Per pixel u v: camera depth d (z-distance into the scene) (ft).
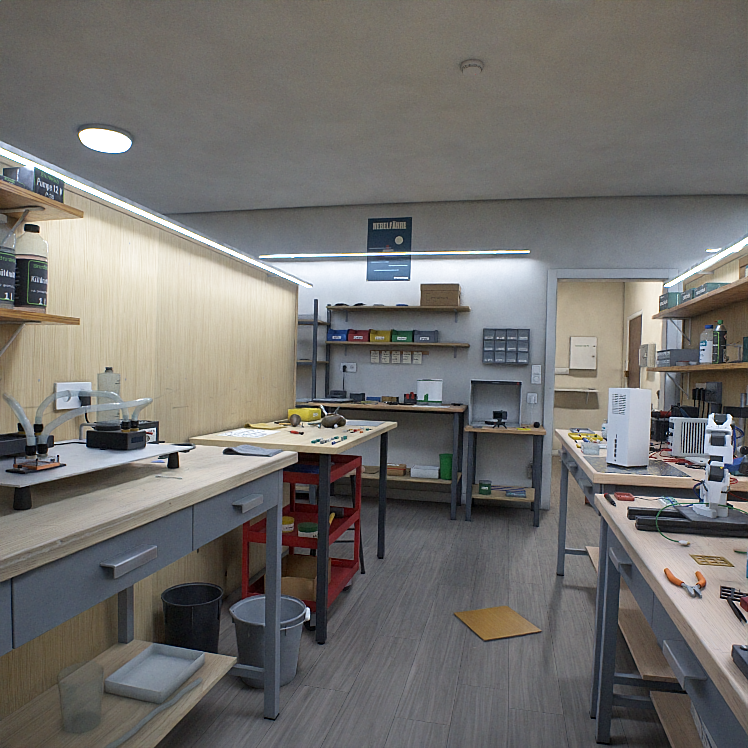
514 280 16.459
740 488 5.732
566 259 16.123
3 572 2.492
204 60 9.282
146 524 3.739
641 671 6.120
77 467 3.836
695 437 7.299
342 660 7.412
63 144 12.931
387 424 11.147
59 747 4.554
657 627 3.717
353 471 10.724
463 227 16.779
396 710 6.303
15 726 4.783
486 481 15.148
